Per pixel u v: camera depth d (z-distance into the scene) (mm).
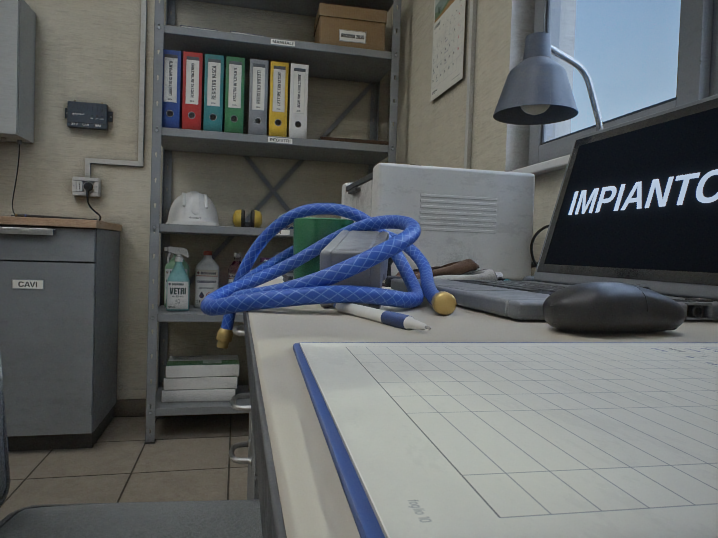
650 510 109
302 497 119
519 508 108
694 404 192
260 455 169
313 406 189
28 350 1981
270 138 2219
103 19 2401
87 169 2394
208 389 2278
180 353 2524
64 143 2383
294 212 714
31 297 1977
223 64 2205
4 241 1951
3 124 2158
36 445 2044
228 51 2293
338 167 2658
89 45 2392
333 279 466
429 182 1036
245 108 2550
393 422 161
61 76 2371
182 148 2400
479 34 1685
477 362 255
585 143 813
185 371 2253
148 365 2142
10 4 2149
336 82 2641
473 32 1707
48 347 1995
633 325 385
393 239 490
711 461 138
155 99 2113
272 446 152
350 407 175
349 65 2416
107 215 2433
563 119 980
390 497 111
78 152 2397
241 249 2569
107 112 2396
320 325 394
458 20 1823
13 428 1979
